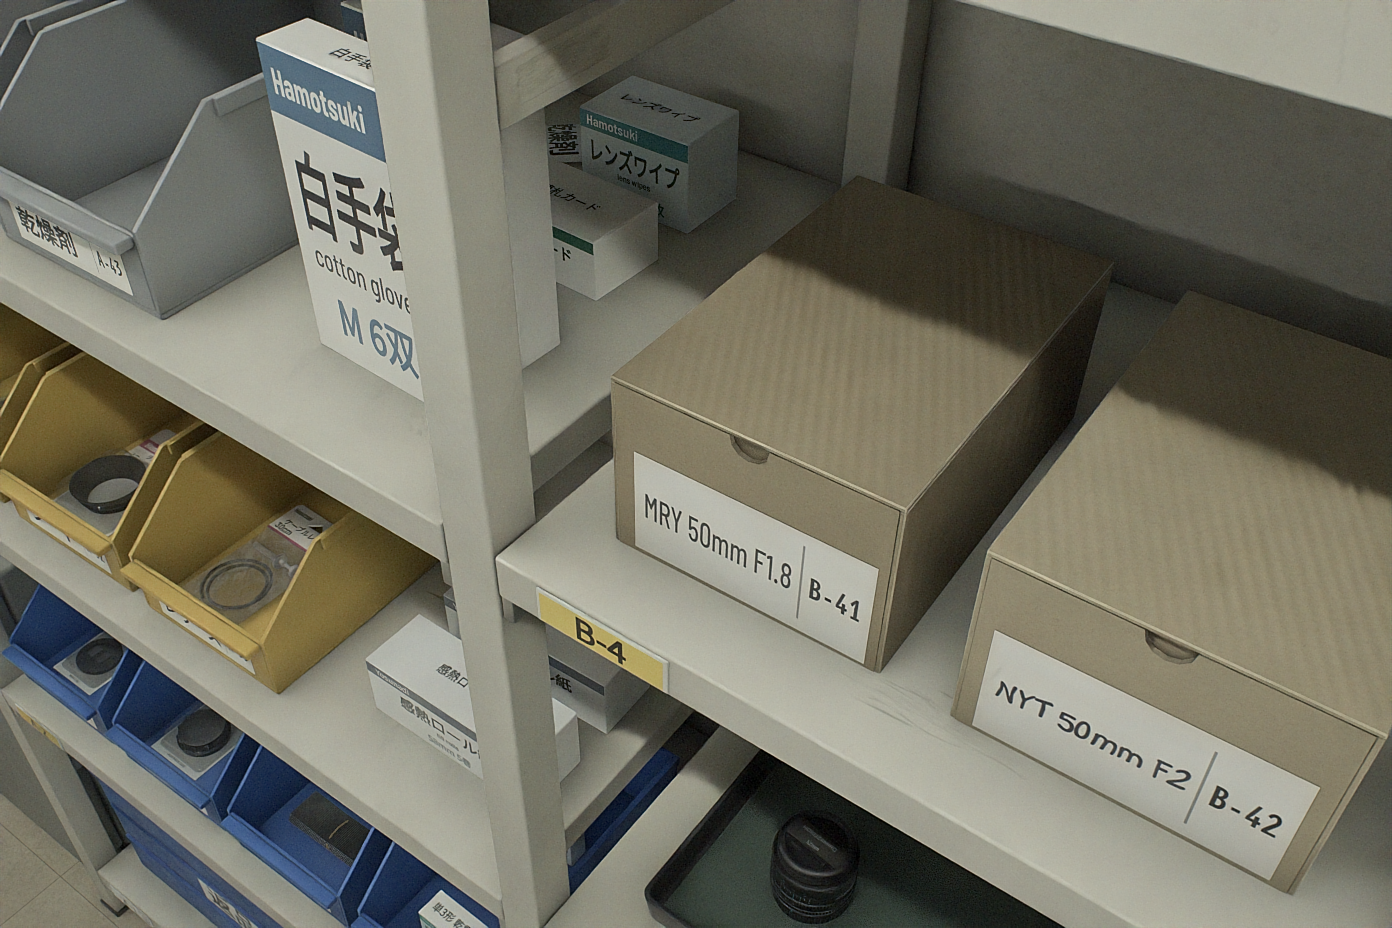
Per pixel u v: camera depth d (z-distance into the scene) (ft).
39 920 6.267
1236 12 1.064
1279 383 2.075
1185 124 2.664
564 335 2.755
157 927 5.876
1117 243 2.898
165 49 3.141
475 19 1.713
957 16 2.833
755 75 3.237
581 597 2.199
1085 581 1.746
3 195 2.785
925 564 2.054
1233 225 2.719
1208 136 2.650
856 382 2.061
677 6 2.138
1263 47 1.066
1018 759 1.966
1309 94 1.066
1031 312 2.212
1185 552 1.790
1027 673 1.869
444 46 1.686
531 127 2.375
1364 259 2.597
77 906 6.324
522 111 1.925
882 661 2.067
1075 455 1.938
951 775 1.943
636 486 2.182
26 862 6.497
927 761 1.961
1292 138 2.554
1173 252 2.831
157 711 4.952
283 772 4.678
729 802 3.286
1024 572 1.770
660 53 3.378
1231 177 2.667
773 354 2.113
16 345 4.576
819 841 3.028
